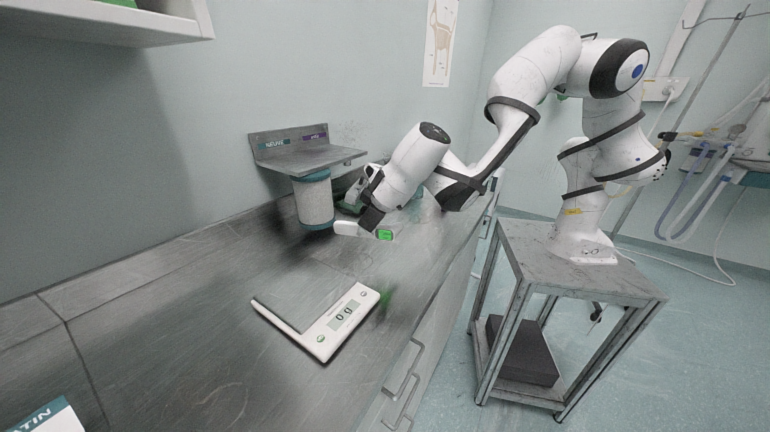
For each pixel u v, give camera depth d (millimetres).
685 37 1638
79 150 435
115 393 362
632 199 1388
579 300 1686
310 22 738
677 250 2122
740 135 1667
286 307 465
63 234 446
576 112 2114
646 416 1094
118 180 485
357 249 691
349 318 459
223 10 553
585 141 719
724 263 1998
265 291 500
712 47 1616
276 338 445
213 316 483
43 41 378
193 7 311
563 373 1249
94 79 428
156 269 564
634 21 1745
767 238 1822
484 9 1993
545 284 718
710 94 1696
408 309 509
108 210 485
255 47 629
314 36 762
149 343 431
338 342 419
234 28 580
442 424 1048
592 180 749
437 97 1679
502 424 1053
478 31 2015
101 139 453
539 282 719
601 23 1833
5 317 407
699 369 1287
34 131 392
